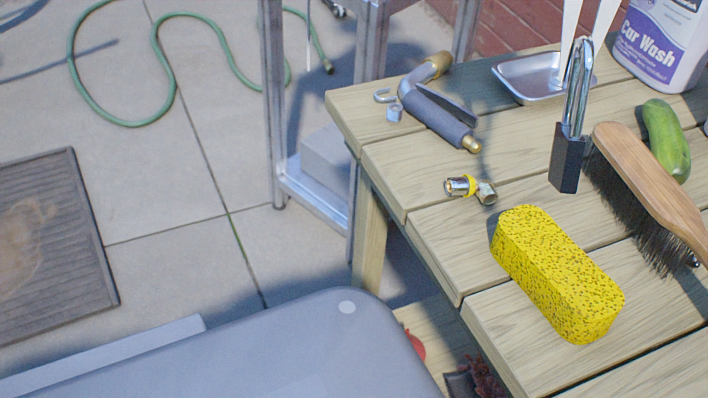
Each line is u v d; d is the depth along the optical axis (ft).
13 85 7.050
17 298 4.977
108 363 1.611
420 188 2.410
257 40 7.996
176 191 5.976
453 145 2.607
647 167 2.215
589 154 2.494
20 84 7.070
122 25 8.097
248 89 7.222
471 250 2.198
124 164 6.206
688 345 1.958
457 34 4.735
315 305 1.680
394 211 2.423
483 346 2.006
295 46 7.940
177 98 7.029
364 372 1.527
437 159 2.537
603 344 1.946
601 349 1.933
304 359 1.532
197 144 6.482
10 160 6.159
